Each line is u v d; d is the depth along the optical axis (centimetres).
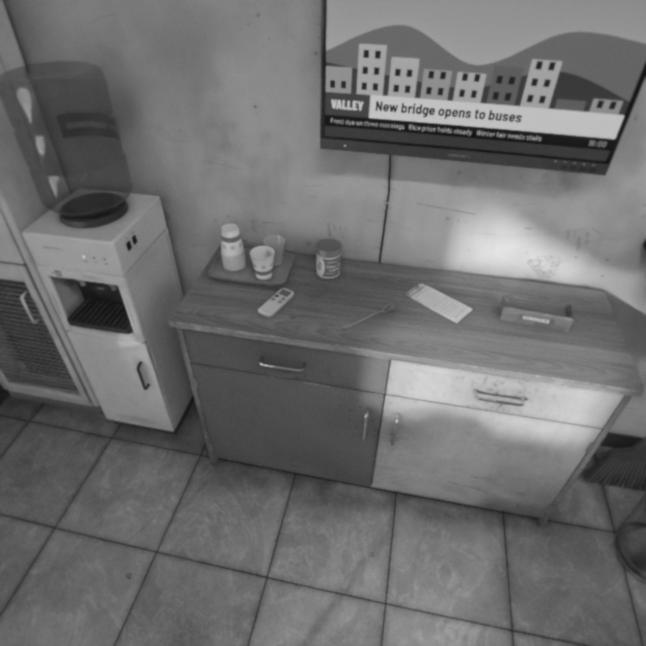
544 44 102.3
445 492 169.2
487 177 136.9
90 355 172.8
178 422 198.7
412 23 104.8
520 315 136.6
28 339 199.9
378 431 154.1
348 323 137.6
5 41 131.5
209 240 171.8
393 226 153.3
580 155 115.5
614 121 109.1
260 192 155.0
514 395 131.3
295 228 161.2
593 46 100.6
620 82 103.9
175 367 188.6
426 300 144.9
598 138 112.2
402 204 147.7
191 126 145.0
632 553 164.2
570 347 131.0
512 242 148.4
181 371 194.7
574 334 135.1
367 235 157.4
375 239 157.7
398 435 153.3
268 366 138.9
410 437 152.7
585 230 141.1
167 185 160.3
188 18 125.4
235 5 121.2
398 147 123.1
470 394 134.5
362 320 137.9
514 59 105.3
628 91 104.6
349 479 176.3
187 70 134.3
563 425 135.1
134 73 137.8
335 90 117.4
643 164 125.9
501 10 99.9
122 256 141.5
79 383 193.2
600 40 99.7
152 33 129.6
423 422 146.6
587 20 97.9
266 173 150.2
